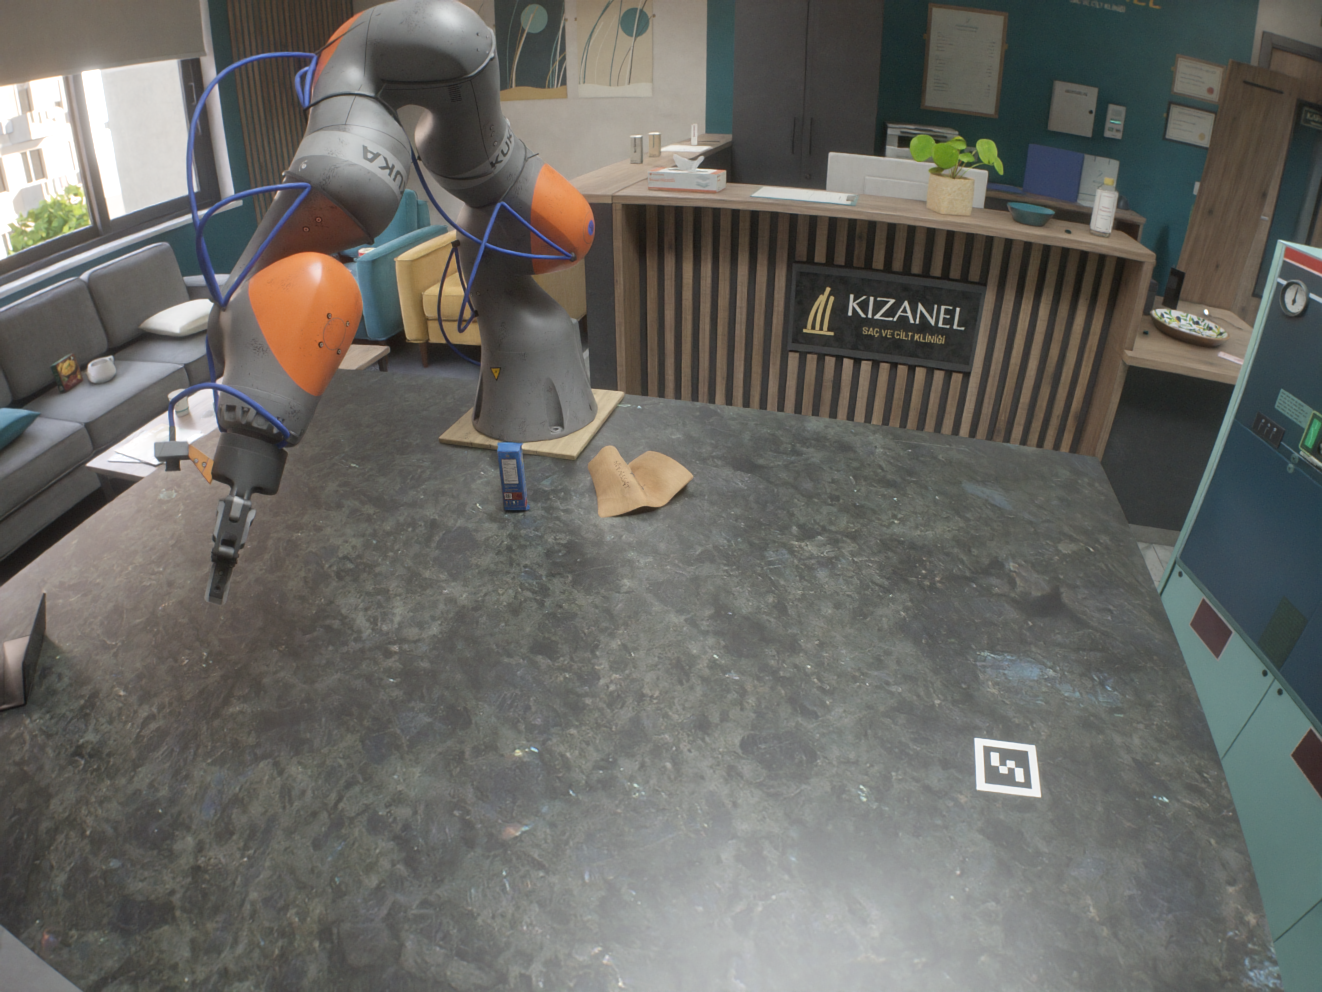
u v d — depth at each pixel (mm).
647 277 2419
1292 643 934
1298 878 857
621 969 539
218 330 673
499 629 895
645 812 676
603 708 790
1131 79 3427
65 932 492
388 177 725
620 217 2172
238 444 648
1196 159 3541
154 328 2885
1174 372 1923
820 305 2324
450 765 715
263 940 529
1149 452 2202
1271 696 974
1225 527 1101
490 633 888
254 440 655
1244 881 554
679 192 2163
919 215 1966
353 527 1078
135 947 497
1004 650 859
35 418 2144
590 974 534
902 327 2292
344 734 741
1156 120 3504
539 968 536
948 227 1948
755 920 578
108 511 1108
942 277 2194
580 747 743
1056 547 1042
